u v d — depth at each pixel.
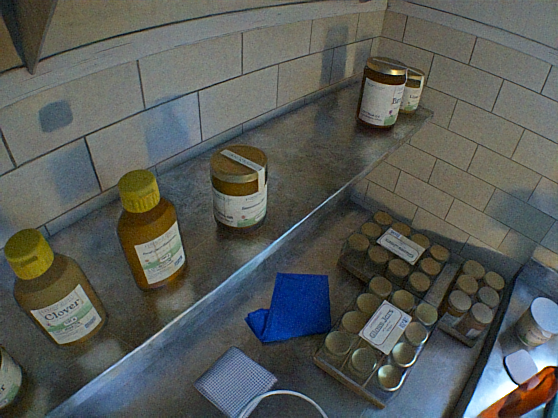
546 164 0.763
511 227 0.912
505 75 0.740
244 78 0.608
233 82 0.592
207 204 0.511
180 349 0.825
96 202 0.488
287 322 0.894
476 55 0.768
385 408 0.729
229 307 0.934
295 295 0.968
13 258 0.232
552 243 0.834
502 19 0.682
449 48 0.808
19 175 0.372
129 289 0.388
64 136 0.400
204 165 0.586
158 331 0.350
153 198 0.321
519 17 0.652
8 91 0.315
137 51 0.421
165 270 0.377
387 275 1.041
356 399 0.748
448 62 0.829
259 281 1.009
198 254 0.438
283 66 0.673
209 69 0.537
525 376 0.688
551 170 0.759
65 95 0.376
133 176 0.319
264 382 0.770
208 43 0.508
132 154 0.502
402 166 1.093
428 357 0.831
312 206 0.520
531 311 0.741
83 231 0.453
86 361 0.313
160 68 0.466
